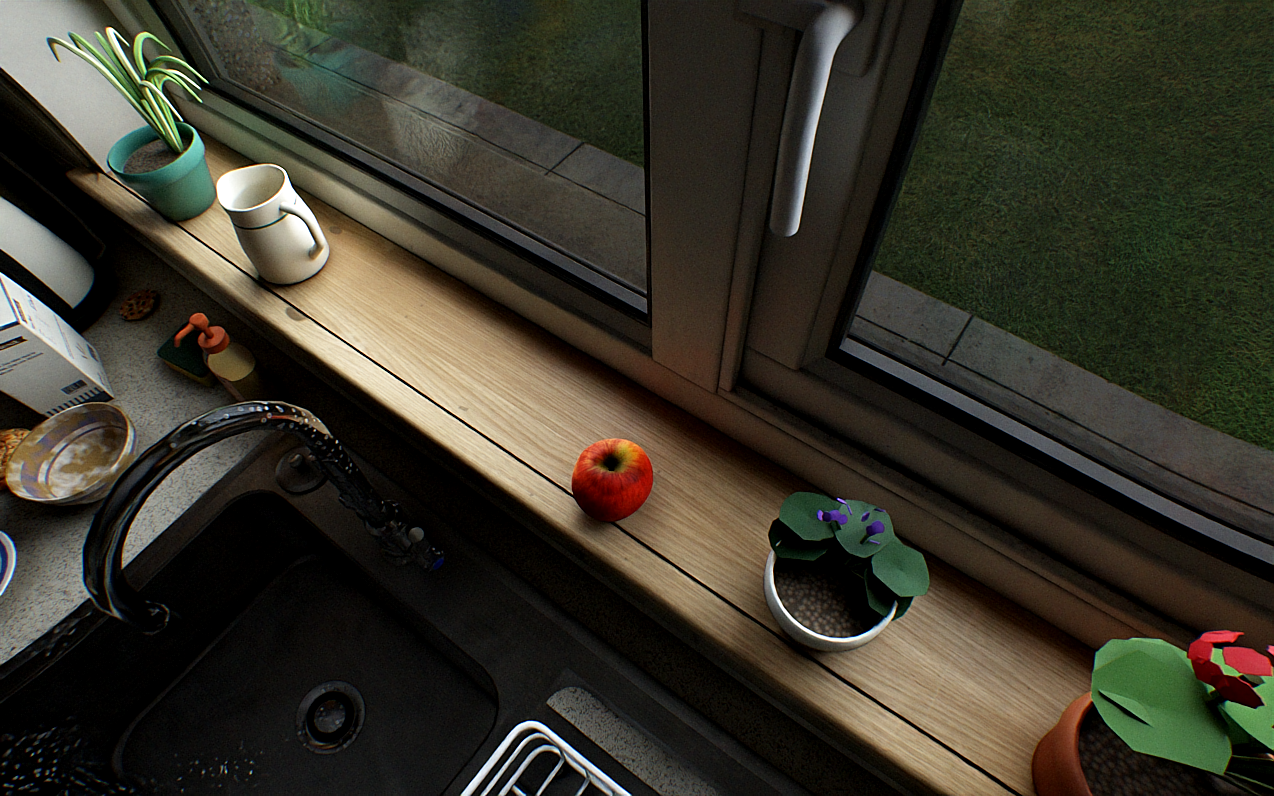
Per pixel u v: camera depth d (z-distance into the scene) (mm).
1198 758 381
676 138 440
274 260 768
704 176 448
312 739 847
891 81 360
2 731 744
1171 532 465
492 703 866
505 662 727
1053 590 528
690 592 592
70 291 986
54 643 755
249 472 865
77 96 889
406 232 798
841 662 555
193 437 481
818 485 635
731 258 490
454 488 844
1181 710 396
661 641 735
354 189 815
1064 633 581
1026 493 506
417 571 786
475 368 732
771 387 608
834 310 518
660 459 663
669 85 413
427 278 807
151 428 911
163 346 948
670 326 598
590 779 646
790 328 536
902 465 573
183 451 477
